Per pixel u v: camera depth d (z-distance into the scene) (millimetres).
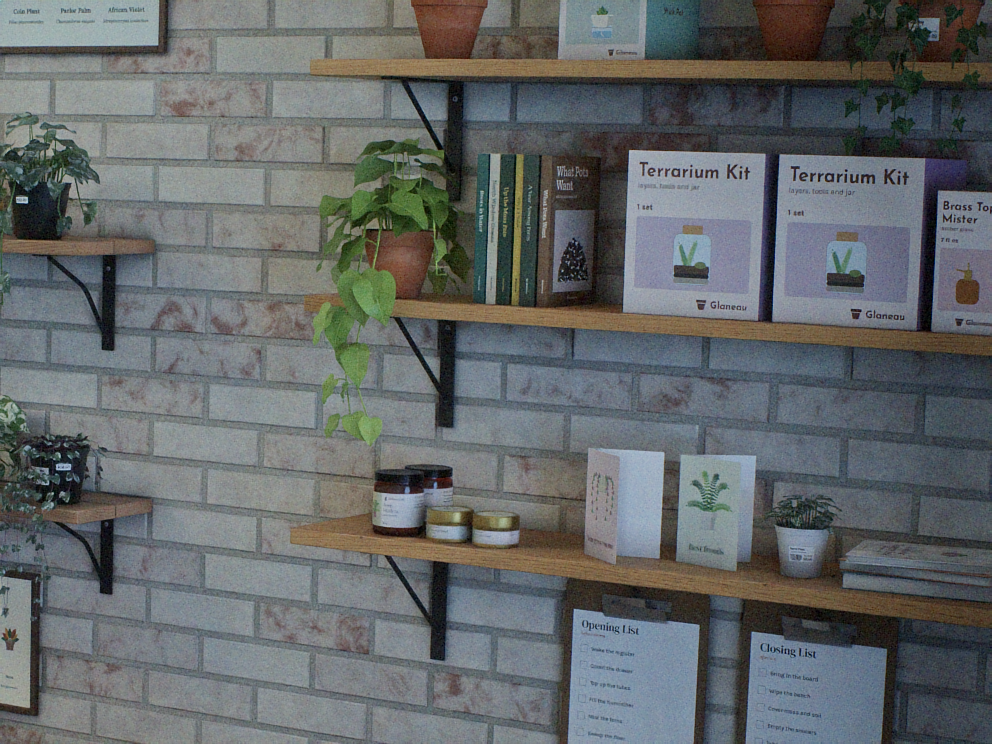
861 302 3397
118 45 4265
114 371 4345
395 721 4097
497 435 3947
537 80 3769
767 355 3690
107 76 4295
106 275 4325
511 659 3971
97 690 4426
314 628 4166
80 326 4376
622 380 3821
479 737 4014
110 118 4300
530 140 3868
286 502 4174
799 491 3681
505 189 3687
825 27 3489
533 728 3963
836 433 3645
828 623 3645
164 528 4314
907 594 3395
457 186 3936
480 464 3968
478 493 3978
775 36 3479
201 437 4254
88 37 4298
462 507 3812
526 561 3666
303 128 4088
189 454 4271
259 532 4212
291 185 4112
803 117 3625
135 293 4303
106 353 4347
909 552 3449
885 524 3614
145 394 4310
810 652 3682
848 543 3647
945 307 3332
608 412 3842
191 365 4252
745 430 3720
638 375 3809
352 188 4049
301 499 4157
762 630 3721
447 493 3886
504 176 3686
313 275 4103
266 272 4157
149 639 4354
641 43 3550
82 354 4376
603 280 3822
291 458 4160
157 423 4301
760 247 3465
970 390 3530
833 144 3603
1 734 4554
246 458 4208
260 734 4245
